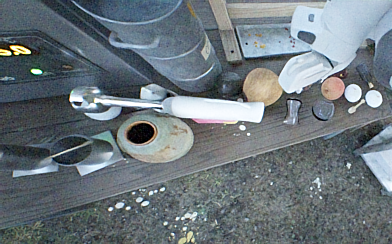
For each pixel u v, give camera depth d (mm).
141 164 485
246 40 635
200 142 535
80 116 468
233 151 556
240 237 1116
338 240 1283
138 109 507
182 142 446
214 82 559
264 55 628
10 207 402
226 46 590
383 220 1413
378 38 287
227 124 566
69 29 312
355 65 756
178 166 508
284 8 623
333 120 676
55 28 304
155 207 1026
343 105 701
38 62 347
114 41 295
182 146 450
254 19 664
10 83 371
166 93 490
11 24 280
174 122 436
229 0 650
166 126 411
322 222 1276
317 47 329
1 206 399
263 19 675
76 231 917
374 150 1148
